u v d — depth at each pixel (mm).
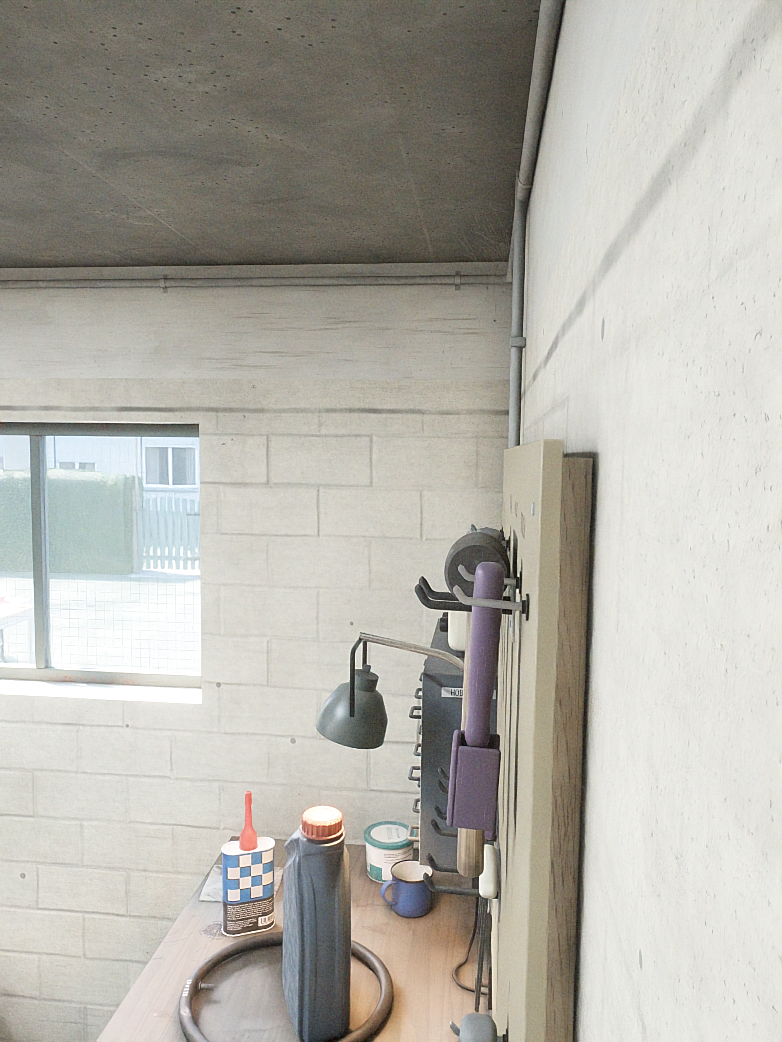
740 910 183
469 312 1848
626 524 340
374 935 1554
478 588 582
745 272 190
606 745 379
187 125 1087
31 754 2070
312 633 1956
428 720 1346
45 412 1986
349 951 1271
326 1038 1267
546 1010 470
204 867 2042
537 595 430
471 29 832
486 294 1840
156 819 2045
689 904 227
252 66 918
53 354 1970
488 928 1582
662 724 265
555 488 424
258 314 1904
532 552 473
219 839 2030
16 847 2097
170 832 2044
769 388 172
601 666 400
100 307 1947
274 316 1900
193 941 1527
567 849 460
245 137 1126
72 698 2043
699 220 233
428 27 829
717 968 200
